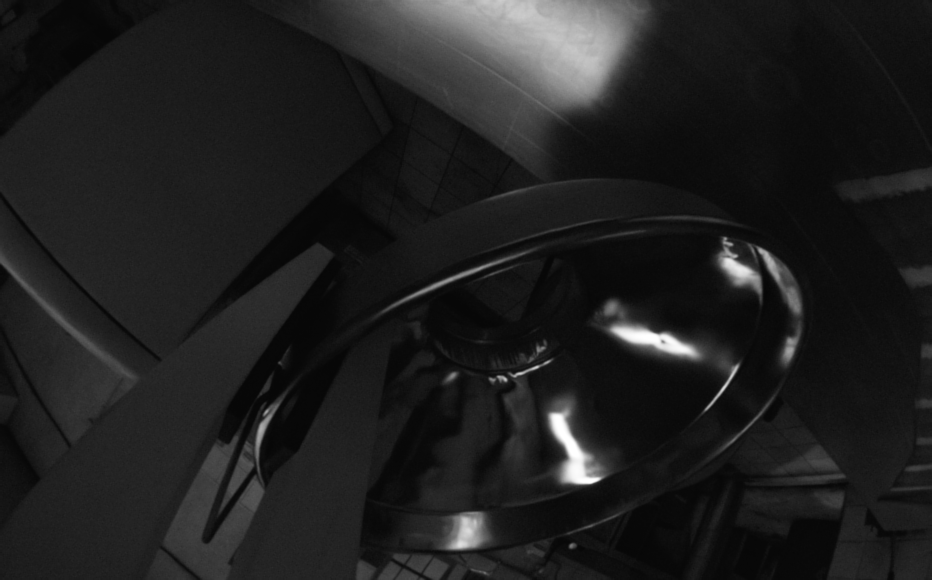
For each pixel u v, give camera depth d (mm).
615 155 129
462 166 1377
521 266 1669
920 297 75
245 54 861
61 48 1678
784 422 1369
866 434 136
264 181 1042
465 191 1482
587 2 89
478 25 115
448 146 1331
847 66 56
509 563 2180
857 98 59
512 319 2093
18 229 484
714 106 93
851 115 64
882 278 86
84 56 1994
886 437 125
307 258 57
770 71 73
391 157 1557
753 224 113
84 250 653
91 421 1614
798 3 53
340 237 1996
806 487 1632
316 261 58
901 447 120
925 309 75
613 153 129
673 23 81
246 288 1715
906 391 101
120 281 754
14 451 1223
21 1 1251
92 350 719
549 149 144
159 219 813
